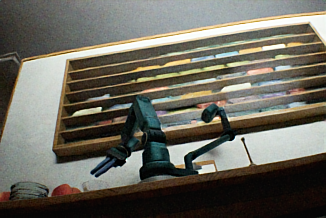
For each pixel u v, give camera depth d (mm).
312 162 606
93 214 644
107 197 620
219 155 1308
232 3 2353
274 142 1316
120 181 1286
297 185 627
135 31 2476
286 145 1298
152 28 2471
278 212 967
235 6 2381
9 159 1436
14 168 1397
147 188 616
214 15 2435
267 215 979
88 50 1930
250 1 2353
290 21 1874
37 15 2217
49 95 1698
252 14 2469
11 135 1537
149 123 893
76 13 2256
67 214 650
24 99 1704
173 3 2291
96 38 2488
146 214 630
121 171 1317
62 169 1363
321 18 1868
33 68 1883
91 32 2429
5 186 1336
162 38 1916
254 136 1349
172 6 2313
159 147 813
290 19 1889
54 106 1635
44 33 2373
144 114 938
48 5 2158
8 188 1327
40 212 660
